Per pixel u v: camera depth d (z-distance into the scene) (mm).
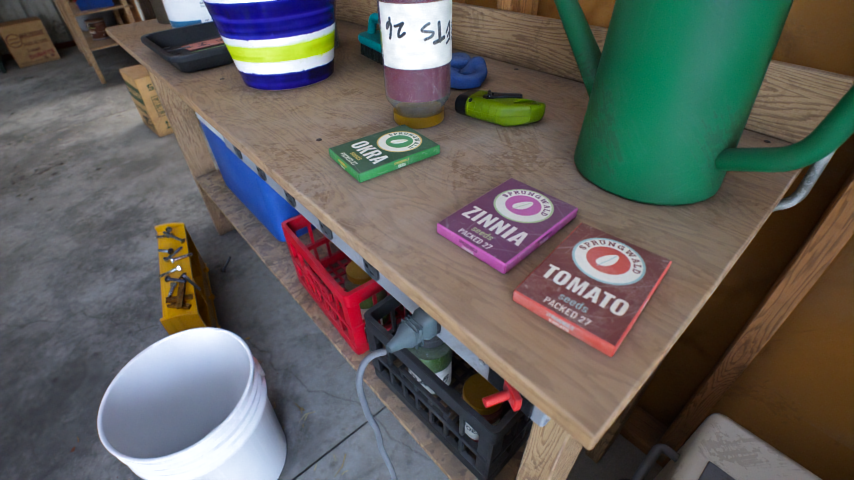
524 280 323
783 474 514
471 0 930
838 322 649
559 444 394
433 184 459
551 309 299
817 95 471
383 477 1011
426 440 787
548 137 541
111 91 3420
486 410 693
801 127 496
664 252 360
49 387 1225
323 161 509
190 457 736
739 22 307
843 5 492
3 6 4335
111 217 1937
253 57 673
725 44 318
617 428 894
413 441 1078
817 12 514
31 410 1165
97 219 1928
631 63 363
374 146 510
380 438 428
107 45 3494
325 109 642
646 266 330
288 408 1161
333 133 572
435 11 475
